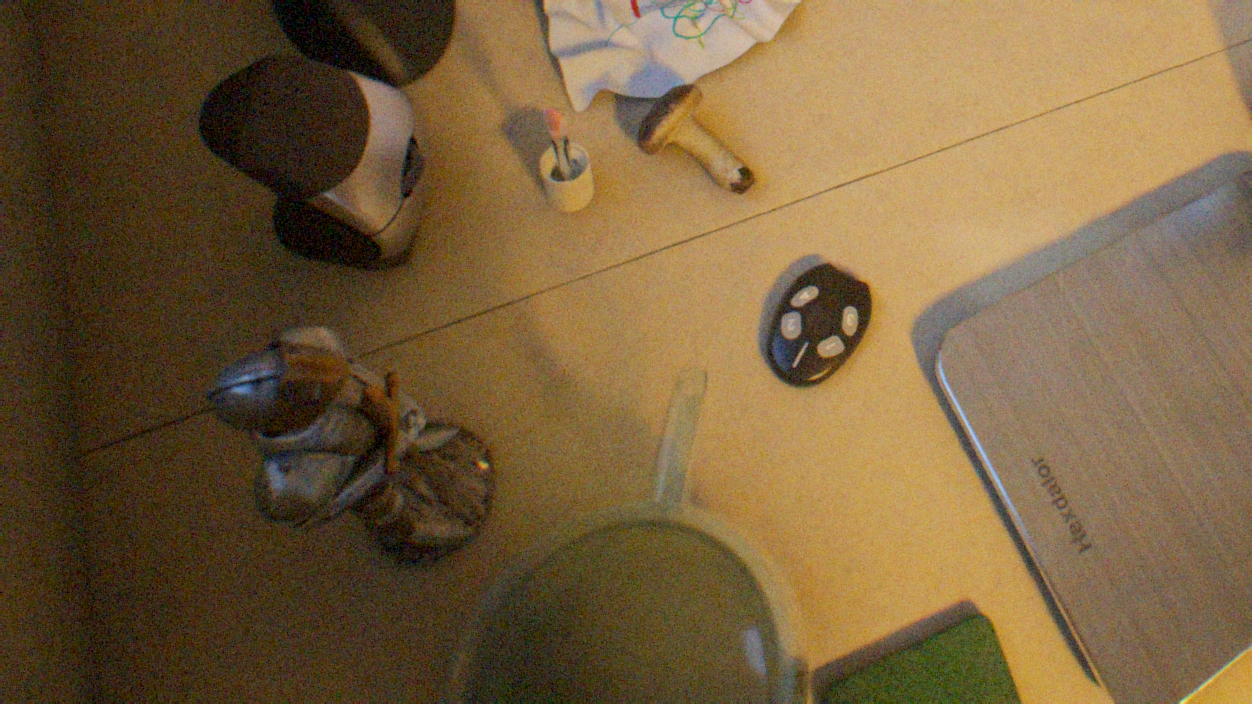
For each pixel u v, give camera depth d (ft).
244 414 0.862
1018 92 1.863
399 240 1.394
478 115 1.617
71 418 1.278
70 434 1.264
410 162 1.421
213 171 1.485
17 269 1.256
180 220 1.441
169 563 1.238
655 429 1.434
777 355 1.492
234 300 1.403
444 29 1.666
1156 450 1.515
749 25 1.797
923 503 1.461
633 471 1.401
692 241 1.586
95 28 1.556
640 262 1.552
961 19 1.921
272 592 1.245
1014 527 1.471
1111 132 1.862
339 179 1.300
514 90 1.652
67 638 1.125
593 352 1.470
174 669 1.188
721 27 1.751
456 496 1.324
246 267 1.428
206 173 1.481
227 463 1.303
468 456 1.348
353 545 1.287
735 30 1.754
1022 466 1.461
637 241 1.567
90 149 1.464
